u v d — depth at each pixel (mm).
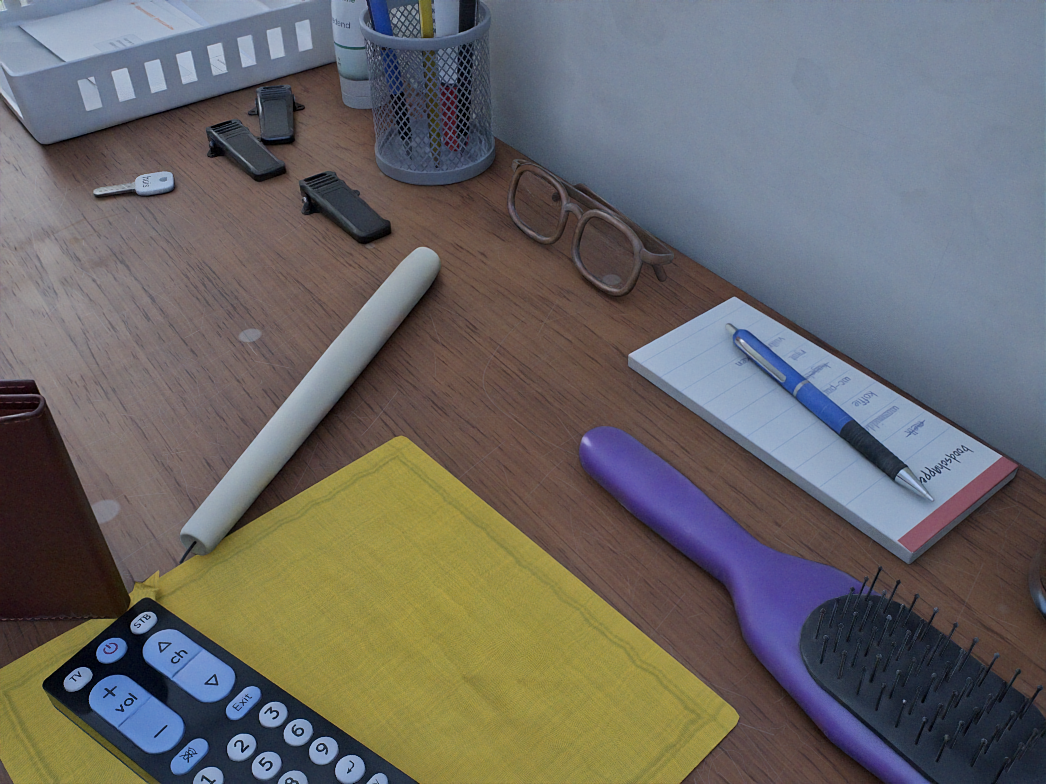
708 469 461
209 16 886
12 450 340
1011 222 432
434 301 563
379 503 447
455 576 415
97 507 449
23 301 569
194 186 666
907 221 475
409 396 502
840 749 355
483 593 408
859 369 513
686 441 475
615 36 589
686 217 604
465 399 500
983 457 453
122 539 434
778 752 355
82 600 393
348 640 392
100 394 507
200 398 504
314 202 634
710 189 577
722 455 468
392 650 388
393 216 633
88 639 394
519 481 457
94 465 469
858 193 492
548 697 372
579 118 650
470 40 609
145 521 442
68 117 708
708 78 542
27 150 708
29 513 360
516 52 676
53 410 498
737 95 530
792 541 428
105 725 344
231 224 629
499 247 604
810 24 474
